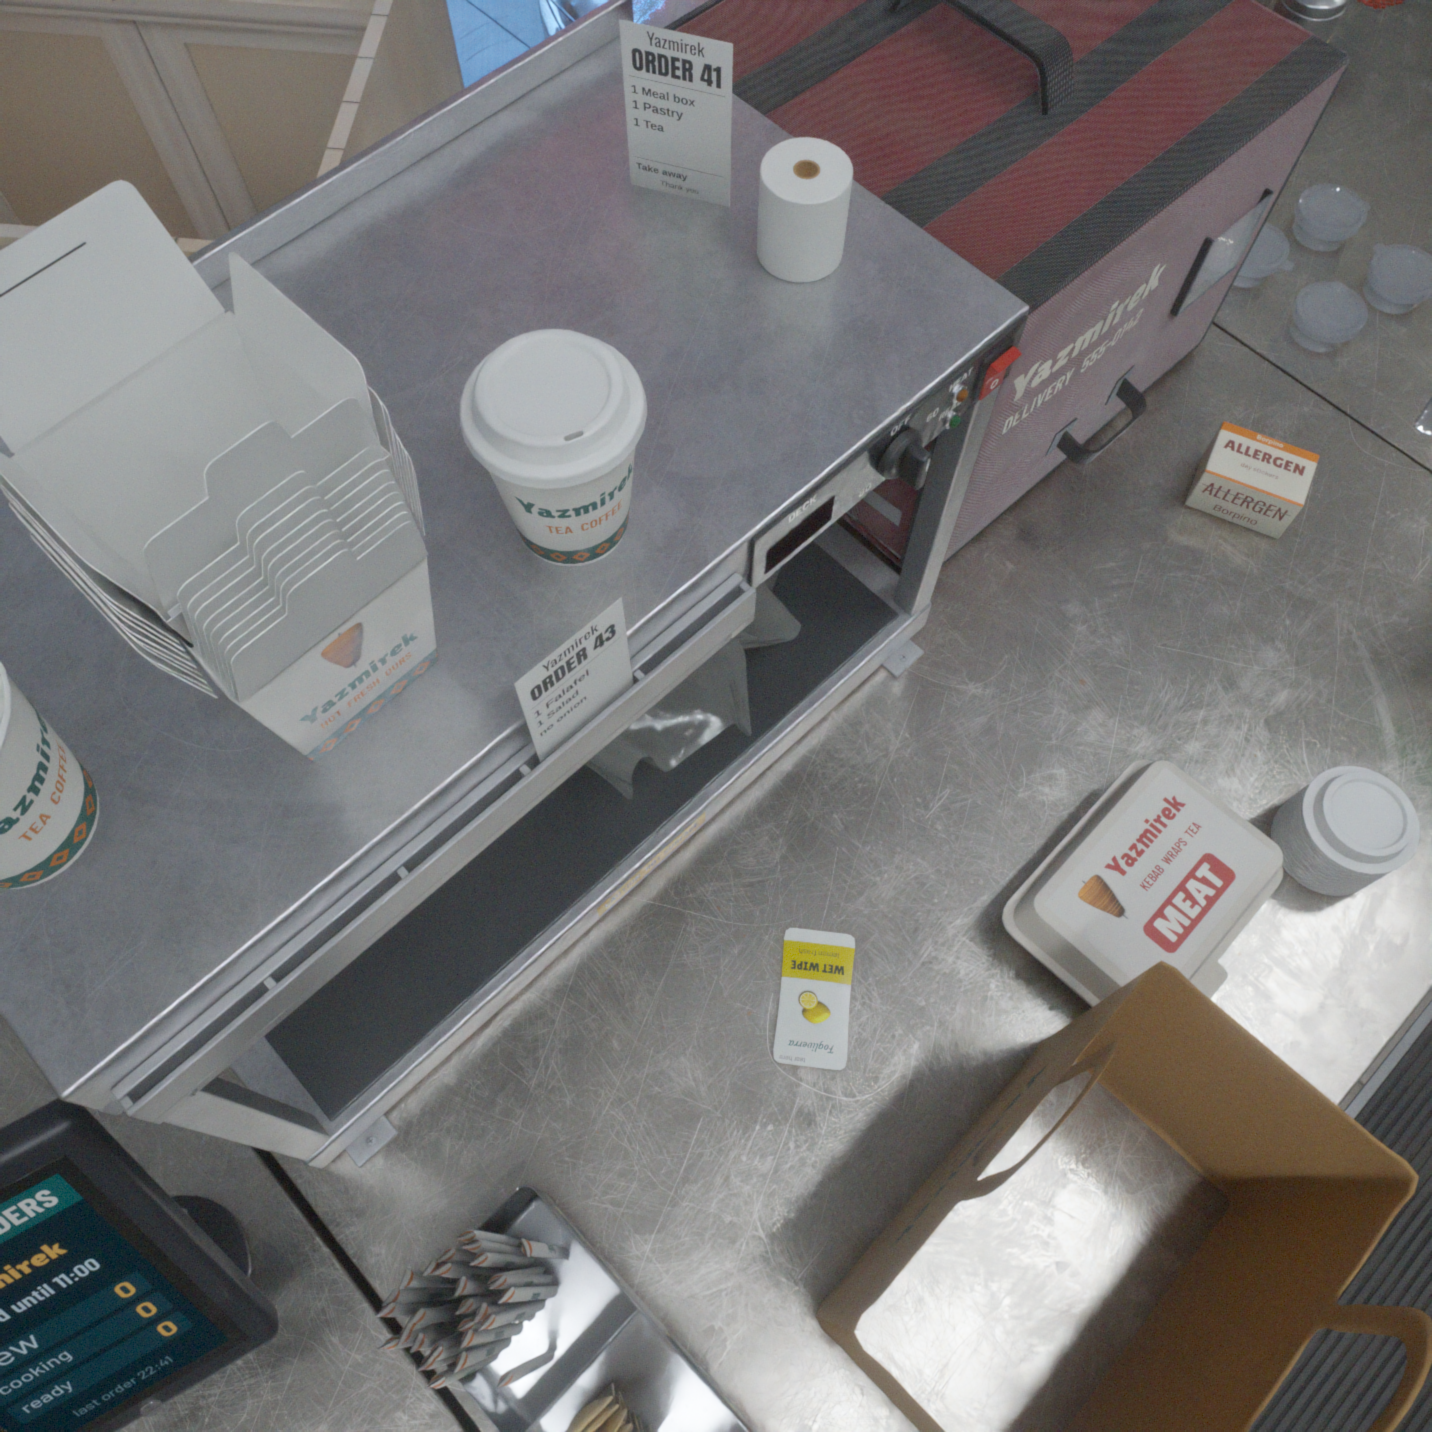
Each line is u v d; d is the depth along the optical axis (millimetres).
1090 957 832
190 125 1830
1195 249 931
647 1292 810
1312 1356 1589
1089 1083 535
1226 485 1033
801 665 957
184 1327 674
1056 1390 785
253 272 432
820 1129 854
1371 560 1052
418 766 565
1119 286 859
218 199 1958
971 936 912
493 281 691
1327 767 970
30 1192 592
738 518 623
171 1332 671
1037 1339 798
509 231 707
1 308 408
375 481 424
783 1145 849
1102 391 1010
